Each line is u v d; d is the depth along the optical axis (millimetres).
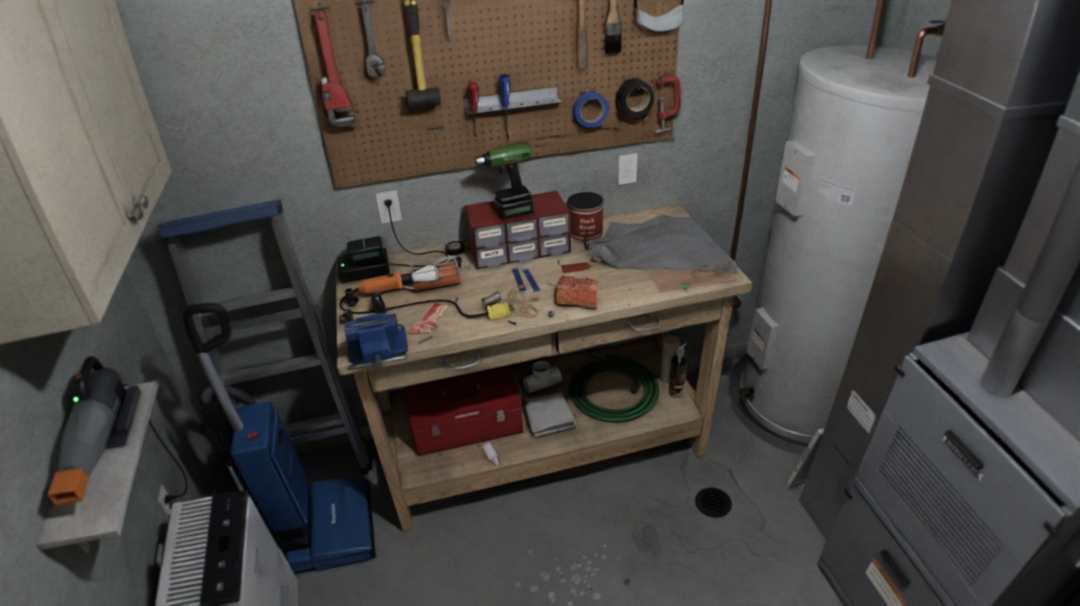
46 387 1425
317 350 2213
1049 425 1351
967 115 1357
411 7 1739
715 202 2522
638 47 2044
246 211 1898
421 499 2290
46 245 1098
